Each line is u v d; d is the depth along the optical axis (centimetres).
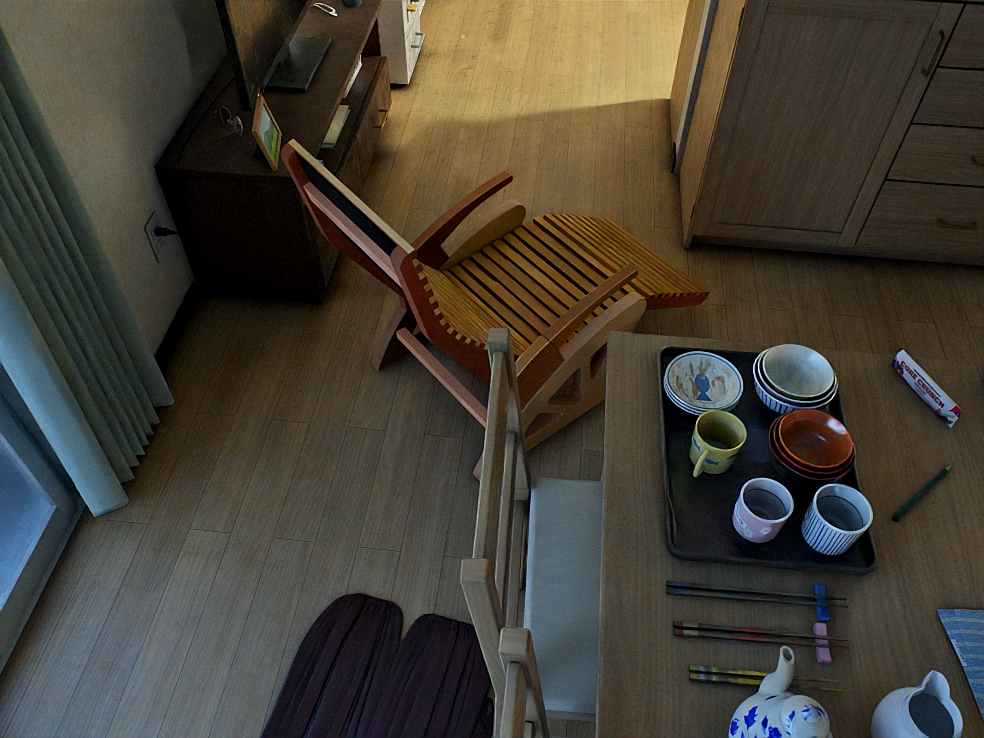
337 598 192.6
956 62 214.7
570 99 334.8
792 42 216.2
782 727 88.7
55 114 178.0
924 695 98.5
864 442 131.4
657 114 328.2
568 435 224.1
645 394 137.4
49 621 188.3
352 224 165.6
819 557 117.3
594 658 137.3
